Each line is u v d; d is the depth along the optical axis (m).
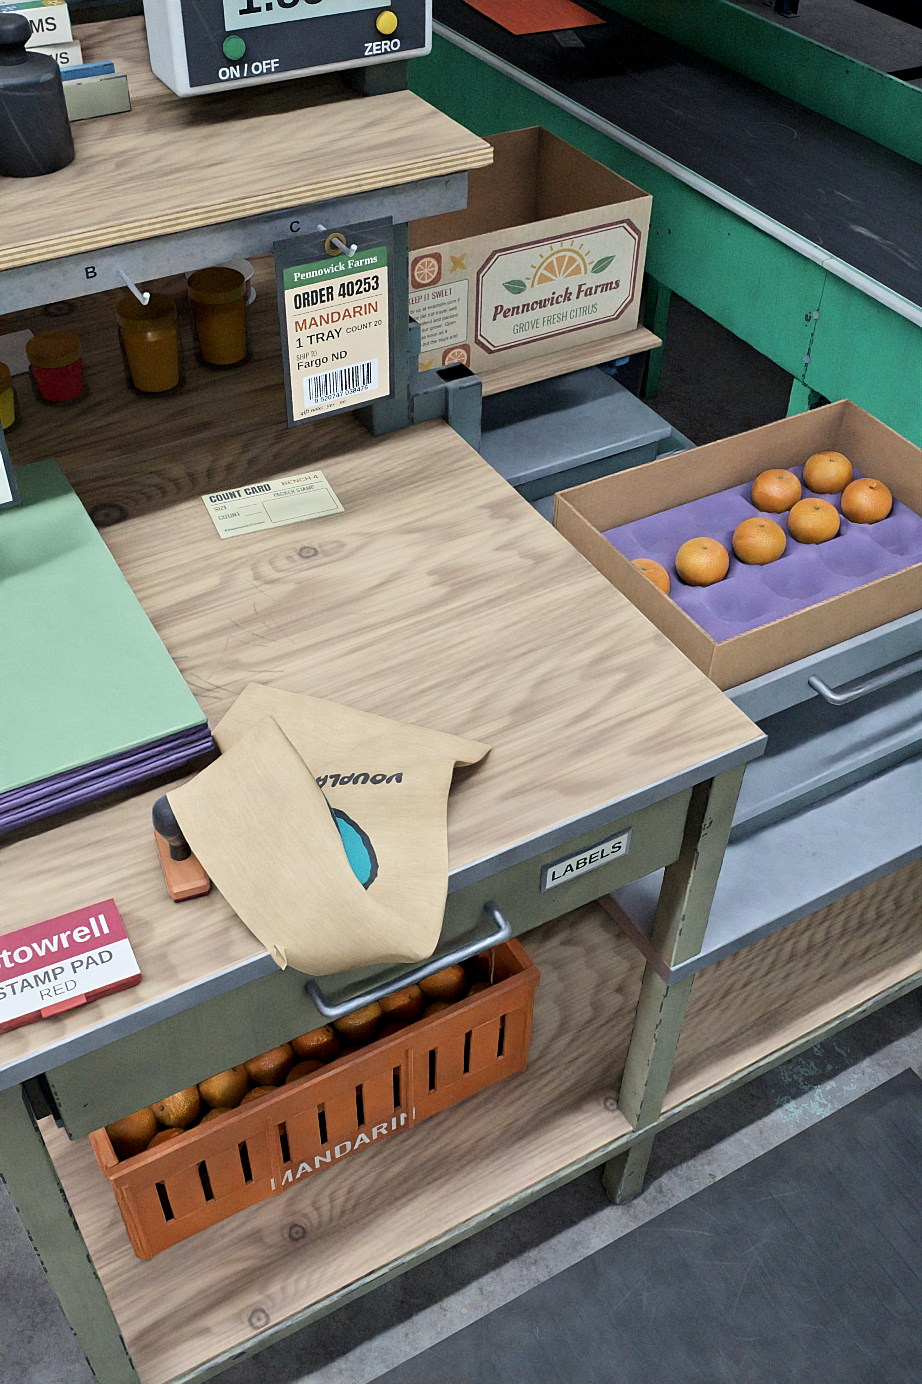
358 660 1.182
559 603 1.245
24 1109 0.946
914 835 1.475
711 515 1.581
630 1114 1.562
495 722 1.129
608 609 1.240
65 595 1.137
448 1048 1.495
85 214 1.008
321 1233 1.470
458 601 1.244
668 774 1.090
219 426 1.451
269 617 1.222
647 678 1.173
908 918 1.798
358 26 1.128
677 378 3.211
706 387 3.184
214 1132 1.346
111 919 0.956
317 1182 1.513
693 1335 1.593
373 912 0.948
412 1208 1.493
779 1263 1.658
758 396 3.159
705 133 2.245
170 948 0.957
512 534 1.320
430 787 1.030
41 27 1.178
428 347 1.774
